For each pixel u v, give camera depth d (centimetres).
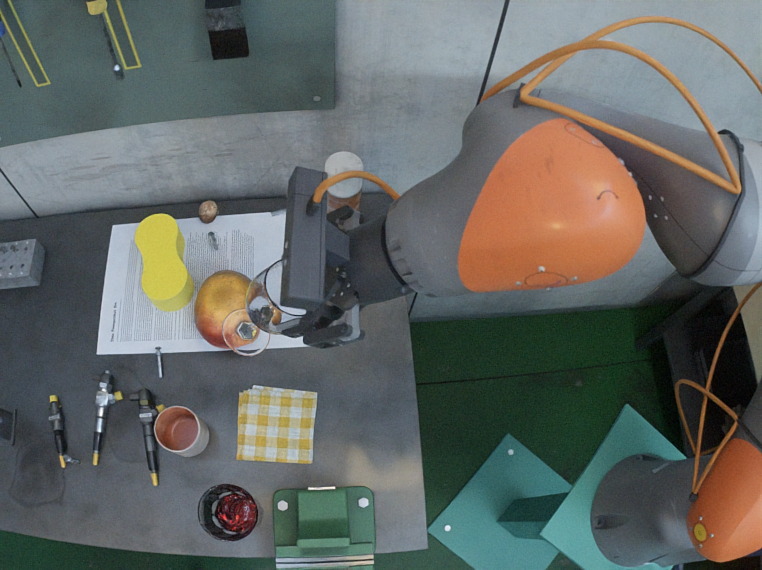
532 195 32.0
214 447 87.5
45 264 103.4
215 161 100.4
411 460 86.5
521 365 179.7
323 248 43.0
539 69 79.4
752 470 43.4
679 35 67.5
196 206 109.1
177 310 98.6
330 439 88.3
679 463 69.7
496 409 172.9
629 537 72.7
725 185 29.2
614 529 76.3
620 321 186.4
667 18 35.5
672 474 68.4
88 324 97.4
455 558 150.7
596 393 174.1
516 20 69.9
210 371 93.6
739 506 43.7
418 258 40.2
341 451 87.4
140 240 98.7
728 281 33.6
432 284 41.2
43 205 108.0
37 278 100.3
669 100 83.1
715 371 149.7
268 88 81.1
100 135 89.6
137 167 99.7
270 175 105.9
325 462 86.5
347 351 95.3
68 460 80.0
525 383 176.7
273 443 87.5
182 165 100.6
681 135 33.5
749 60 68.8
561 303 179.3
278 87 81.0
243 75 78.0
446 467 164.6
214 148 96.7
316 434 88.7
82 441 87.1
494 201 34.0
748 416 47.1
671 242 36.7
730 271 32.3
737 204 29.2
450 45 75.5
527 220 32.5
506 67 79.5
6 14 58.3
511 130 34.2
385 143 98.2
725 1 57.9
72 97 77.3
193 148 96.2
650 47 71.4
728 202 30.1
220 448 87.4
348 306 48.4
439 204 38.1
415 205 40.2
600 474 86.8
